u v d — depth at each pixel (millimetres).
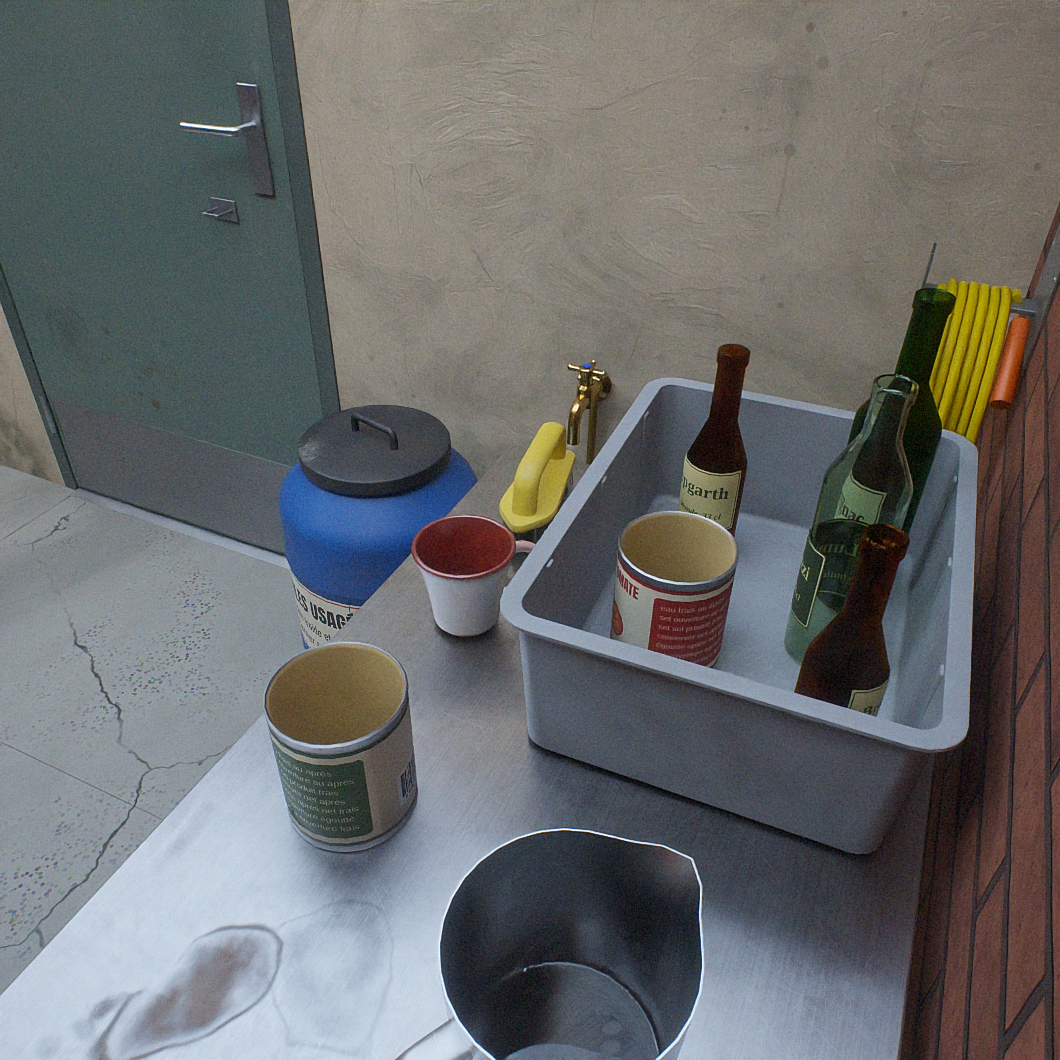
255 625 2090
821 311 1371
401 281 1673
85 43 1687
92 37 1672
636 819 682
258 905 623
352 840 649
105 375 2199
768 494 959
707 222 1372
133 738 1816
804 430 907
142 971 585
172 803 1692
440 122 1469
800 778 629
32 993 572
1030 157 1151
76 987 576
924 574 820
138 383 2162
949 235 1240
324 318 1796
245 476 2177
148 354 2089
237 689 1927
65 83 1759
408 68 1442
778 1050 550
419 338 1727
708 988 580
